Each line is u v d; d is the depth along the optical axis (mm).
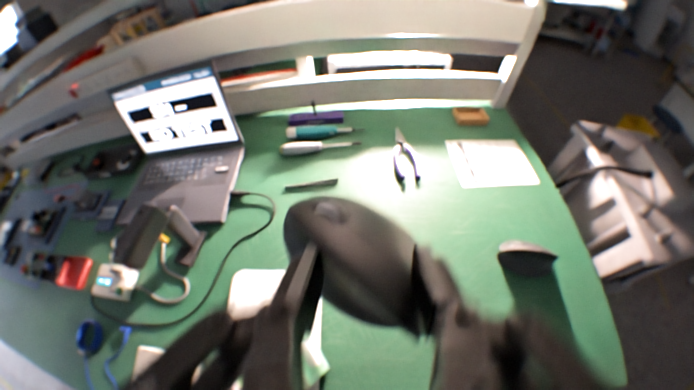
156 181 553
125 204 520
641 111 1835
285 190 520
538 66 2345
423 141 573
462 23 439
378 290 90
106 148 713
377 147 572
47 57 2950
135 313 380
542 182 474
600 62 2562
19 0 1902
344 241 107
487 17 420
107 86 494
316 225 113
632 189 381
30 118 545
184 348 56
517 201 453
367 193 498
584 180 547
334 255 99
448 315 63
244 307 380
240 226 477
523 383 53
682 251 272
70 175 658
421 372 306
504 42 470
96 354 330
